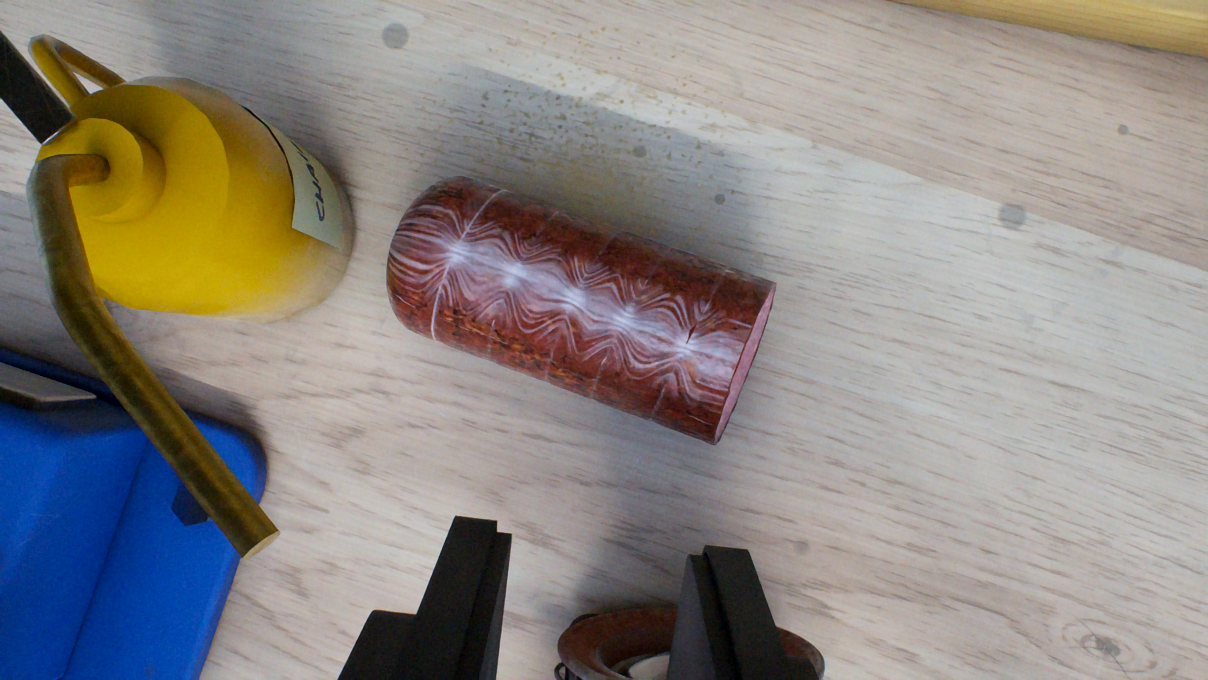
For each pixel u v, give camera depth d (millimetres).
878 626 344
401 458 347
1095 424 349
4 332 349
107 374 159
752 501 347
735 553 101
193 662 330
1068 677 343
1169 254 352
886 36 356
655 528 346
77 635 326
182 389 348
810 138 354
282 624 343
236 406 348
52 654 312
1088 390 349
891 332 350
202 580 330
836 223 352
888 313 351
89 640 329
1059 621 344
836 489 347
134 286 253
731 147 354
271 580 344
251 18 356
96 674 328
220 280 262
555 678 343
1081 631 344
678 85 355
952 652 344
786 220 352
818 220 352
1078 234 352
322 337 349
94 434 294
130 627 329
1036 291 351
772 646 82
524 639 343
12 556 273
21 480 275
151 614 329
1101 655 344
